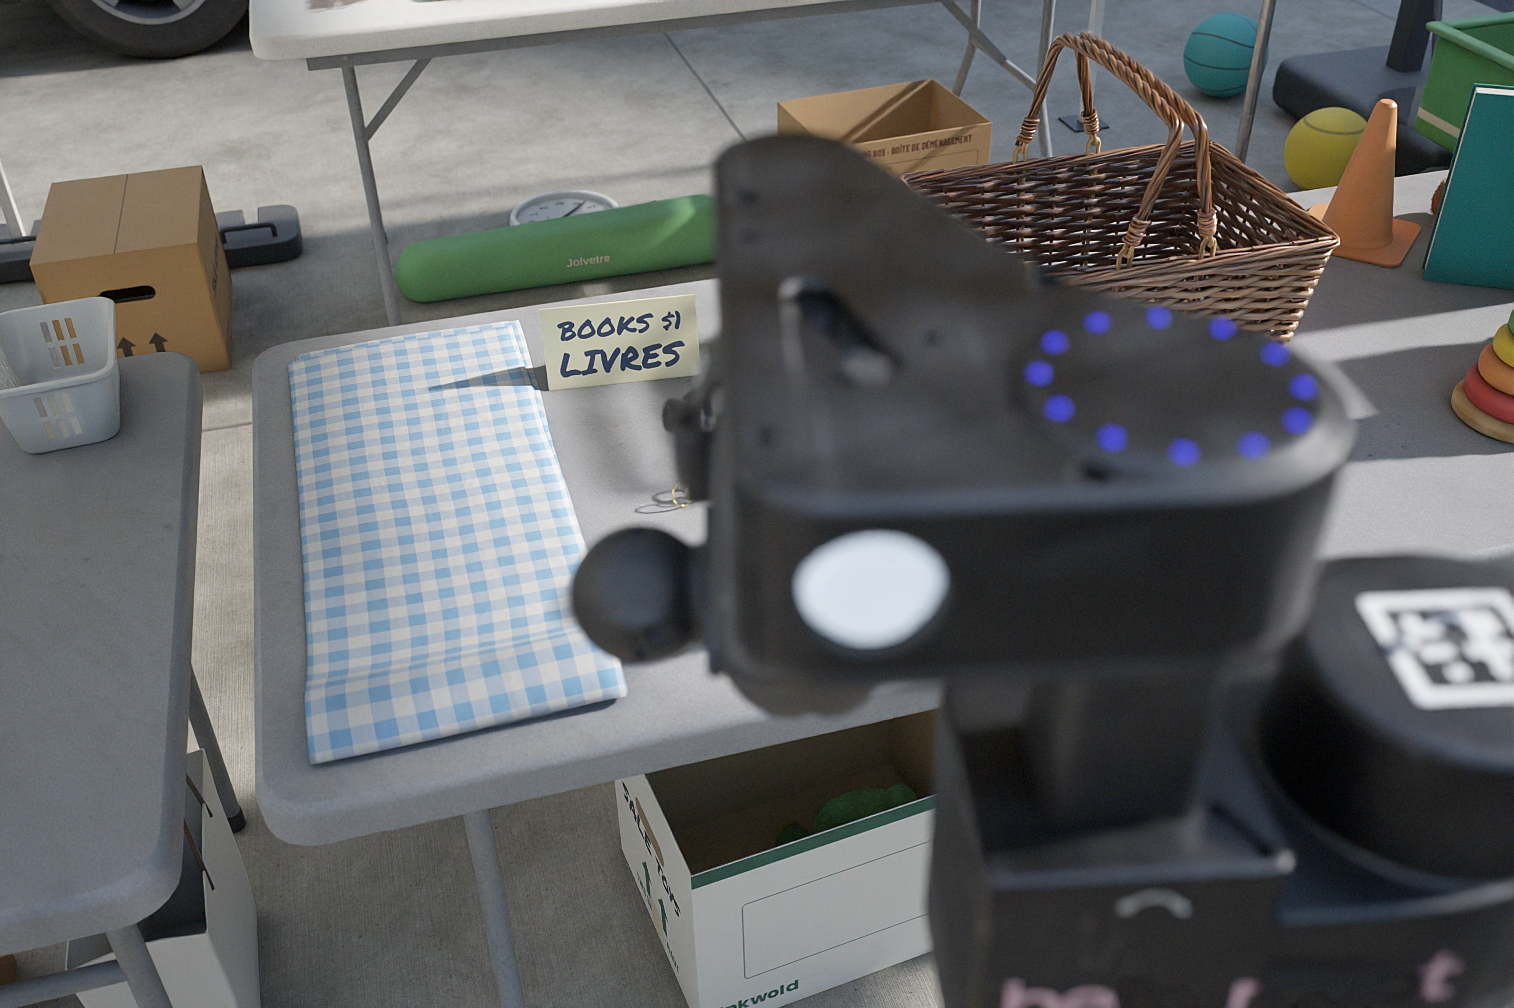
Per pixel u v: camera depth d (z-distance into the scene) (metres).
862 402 0.304
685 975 1.764
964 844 0.364
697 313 1.720
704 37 4.800
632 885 1.951
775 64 4.576
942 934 0.409
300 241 3.522
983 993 0.366
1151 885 0.343
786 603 0.291
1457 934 0.364
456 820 2.050
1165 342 0.319
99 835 1.103
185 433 1.561
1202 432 0.289
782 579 0.287
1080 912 0.348
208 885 1.605
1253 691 0.419
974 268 0.353
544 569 1.314
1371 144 1.770
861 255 0.360
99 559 1.383
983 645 0.296
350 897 1.943
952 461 0.286
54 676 1.249
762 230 0.372
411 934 1.892
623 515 1.393
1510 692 0.355
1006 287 0.345
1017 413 0.299
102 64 4.678
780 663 0.301
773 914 1.682
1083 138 4.044
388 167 3.956
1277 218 1.547
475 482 1.429
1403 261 1.800
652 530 0.487
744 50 4.688
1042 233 1.674
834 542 0.279
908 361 0.317
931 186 1.613
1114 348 0.317
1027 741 0.375
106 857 1.086
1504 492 1.401
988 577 0.285
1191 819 0.355
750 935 1.688
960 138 3.352
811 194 0.390
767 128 4.141
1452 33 3.215
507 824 2.042
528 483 1.425
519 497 1.406
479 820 1.393
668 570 0.476
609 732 1.156
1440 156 3.563
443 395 1.564
